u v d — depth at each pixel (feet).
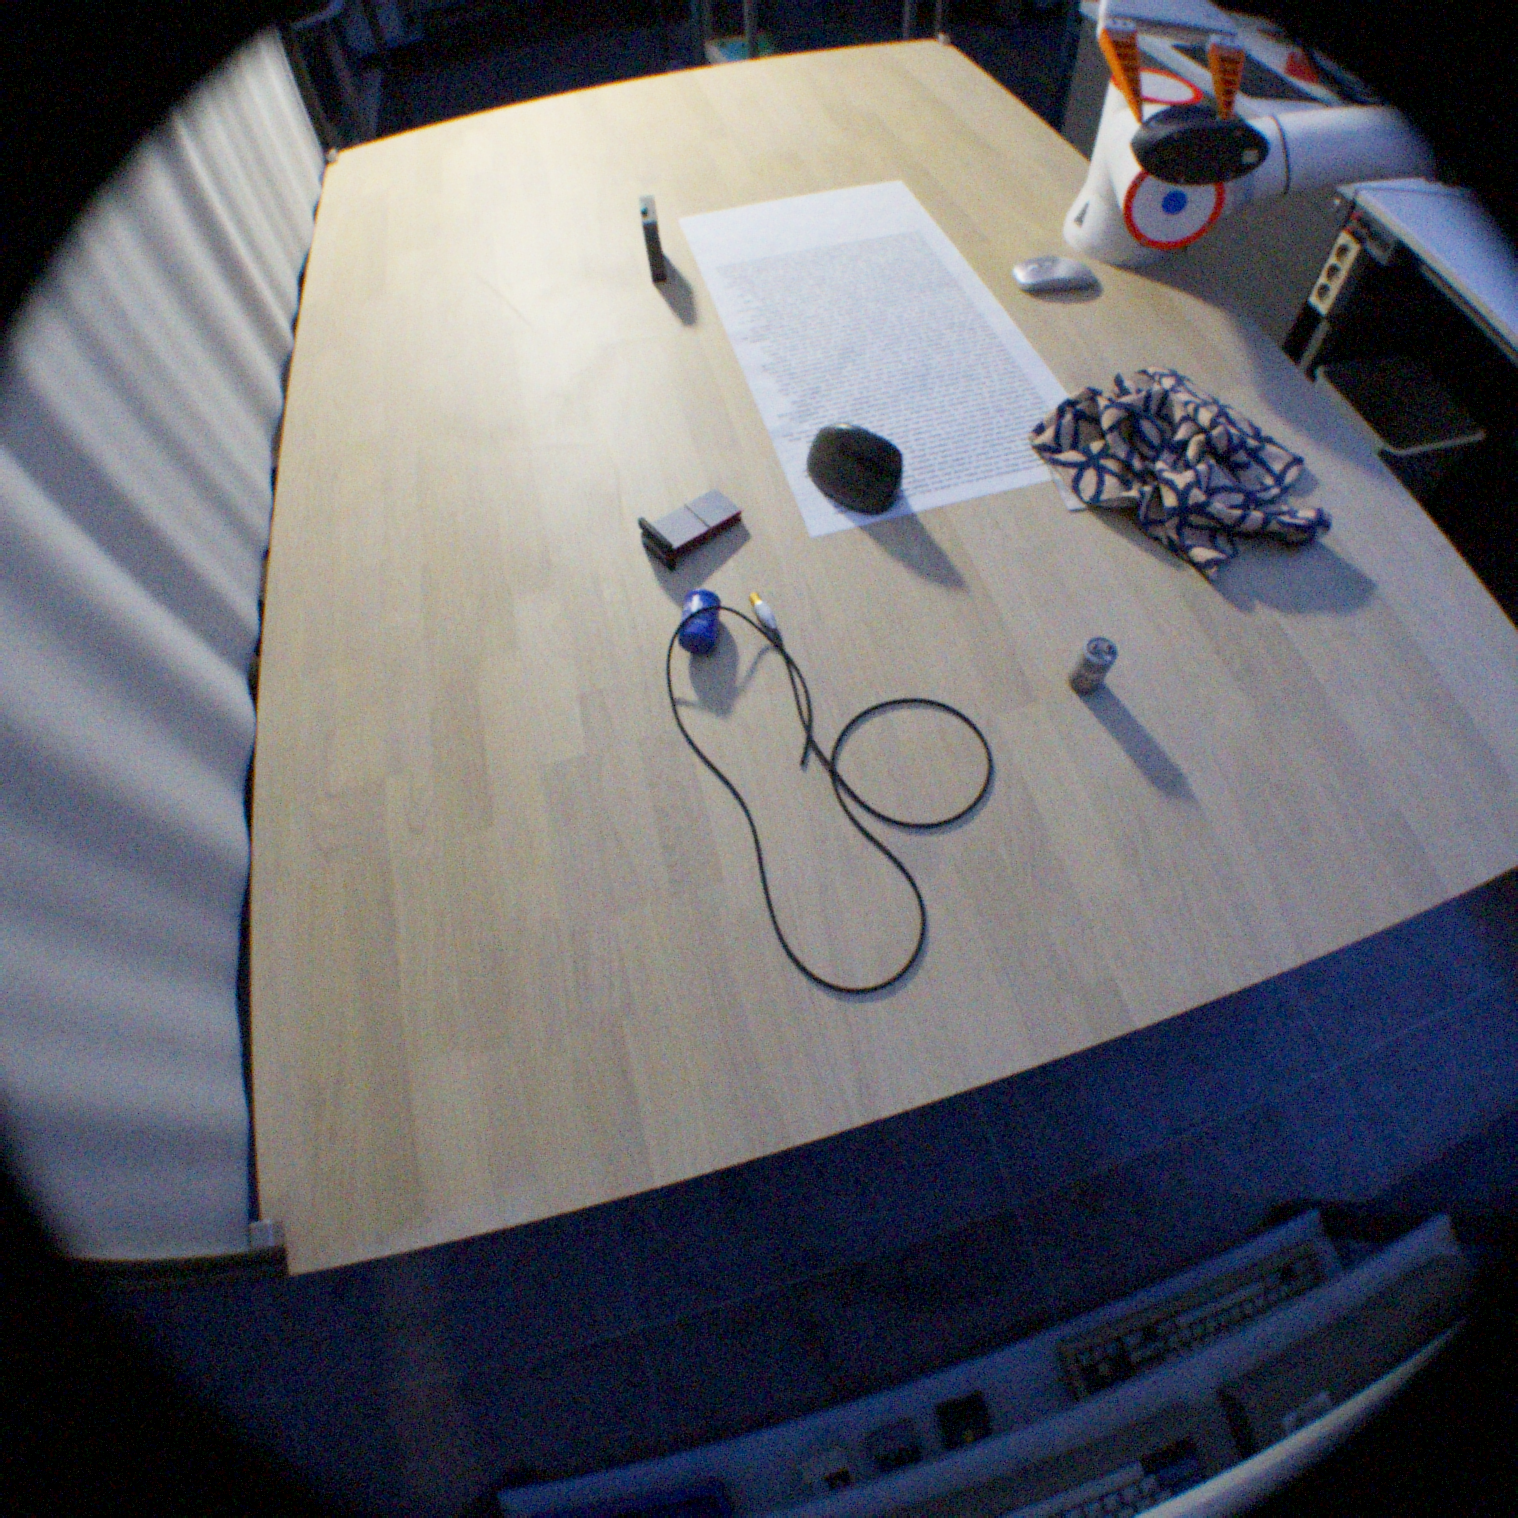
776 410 2.847
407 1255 3.676
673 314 3.156
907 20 5.718
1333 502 2.569
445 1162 1.730
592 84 9.920
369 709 2.312
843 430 2.468
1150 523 2.510
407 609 2.484
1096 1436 2.172
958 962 1.907
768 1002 1.880
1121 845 2.028
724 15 8.420
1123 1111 3.889
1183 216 2.659
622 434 2.821
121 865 1.608
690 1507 2.776
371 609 2.491
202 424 2.351
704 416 2.848
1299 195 4.284
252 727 2.282
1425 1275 2.199
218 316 2.588
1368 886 1.942
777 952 1.934
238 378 2.715
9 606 1.404
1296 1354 2.158
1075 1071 3.995
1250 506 2.496
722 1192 3.797
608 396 2.925
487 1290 3.601
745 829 2.089
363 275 3.469
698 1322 3.524
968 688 2.267
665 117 4.101
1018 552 2.495
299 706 2.328
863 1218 3.719
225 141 2.788
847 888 2.003
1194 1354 2.274
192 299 2.426
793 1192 3.787
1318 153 2.378
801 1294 3.570
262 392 2.874
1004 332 3.028
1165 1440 2.008
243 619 2.390
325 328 3.276
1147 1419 2.164
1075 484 2.595
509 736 2.249
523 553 2.572
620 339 3.091
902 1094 1.772
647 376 2.971
